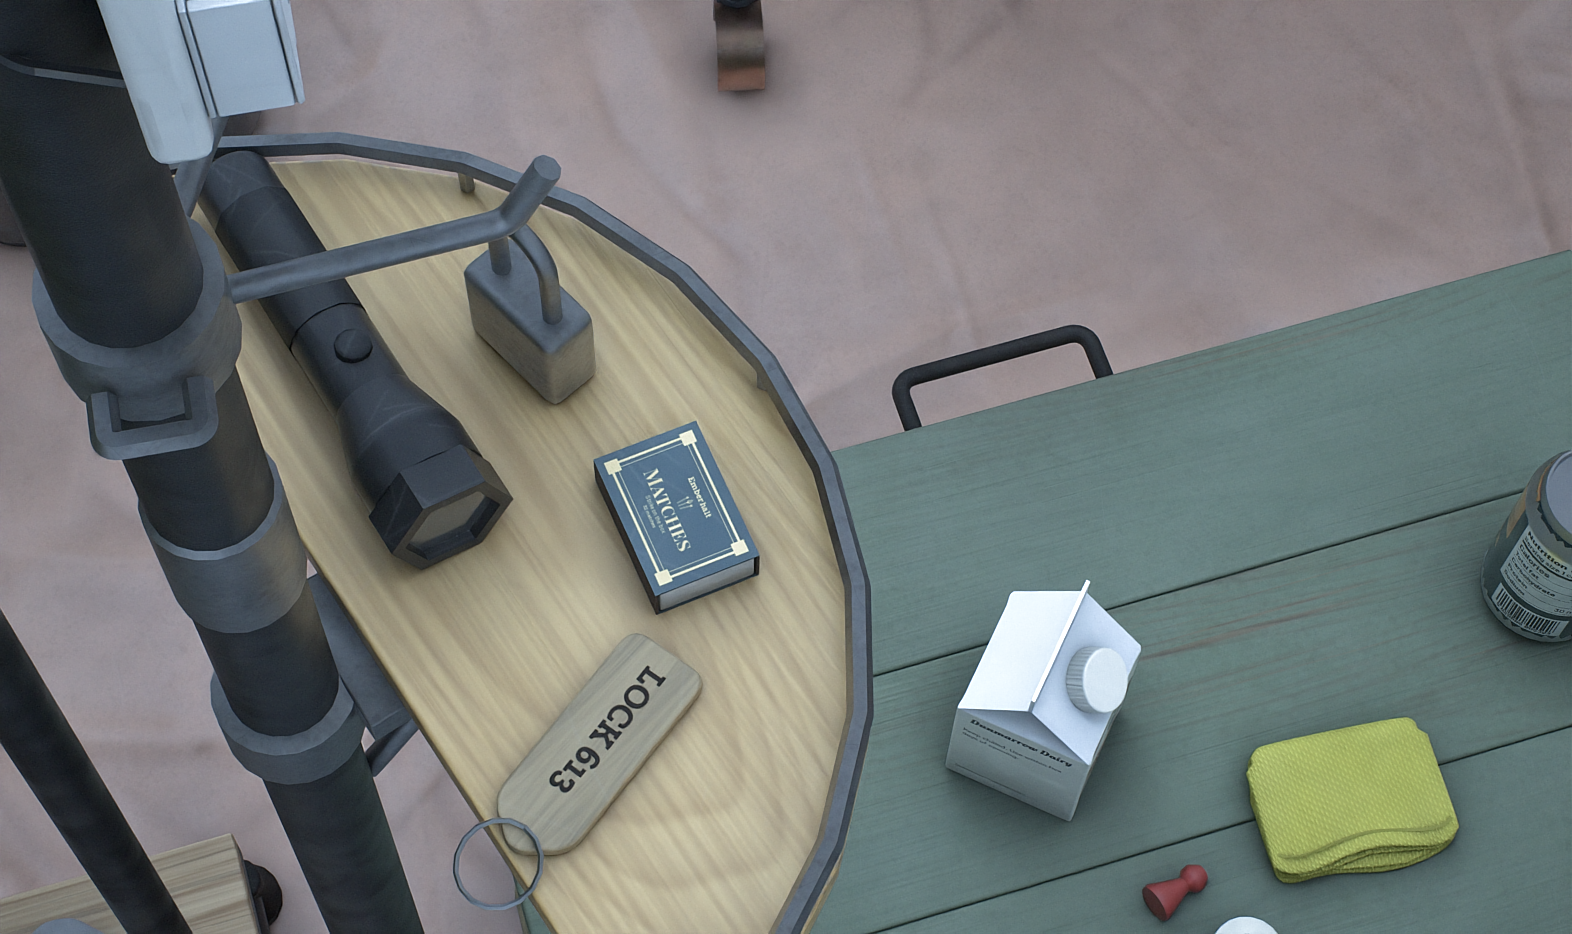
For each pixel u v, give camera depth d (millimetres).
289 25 600
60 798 1114
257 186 1009
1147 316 2083
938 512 1520
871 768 1460
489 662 966
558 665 966
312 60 2161
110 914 1700
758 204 2117
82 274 681
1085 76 2168
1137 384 1555
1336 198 2127
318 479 994
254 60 594
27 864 1895
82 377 725
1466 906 1435
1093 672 1356
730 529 970
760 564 983
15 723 1039
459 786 953
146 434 719
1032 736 1374
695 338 1019
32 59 600
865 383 2056
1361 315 1575
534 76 2159
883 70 2167
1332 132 2151
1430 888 1439
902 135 2144
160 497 798
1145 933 1426
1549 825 1454
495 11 2183
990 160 2136
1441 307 1578
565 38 2174
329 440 1000
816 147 2138
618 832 942
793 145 2139
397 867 1159
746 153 2135
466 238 746
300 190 1042
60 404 2037
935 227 2111
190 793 1918
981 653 1487
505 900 1891
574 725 951
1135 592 1503
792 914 911
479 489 952
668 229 2107
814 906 933
